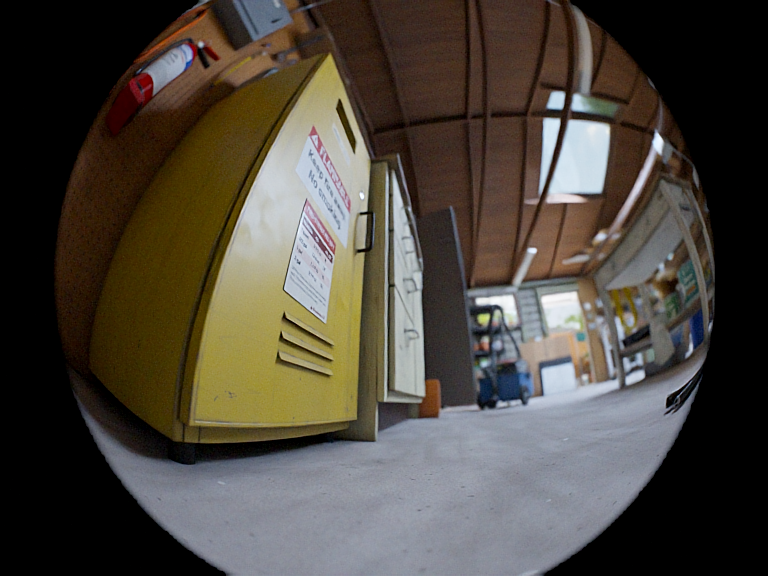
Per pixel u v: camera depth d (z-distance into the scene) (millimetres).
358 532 106
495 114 2938
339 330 464
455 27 1675
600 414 407
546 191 2763
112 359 198
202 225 241
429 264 2413
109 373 190
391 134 3353
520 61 1981
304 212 371
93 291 280
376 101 2768
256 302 252
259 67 831
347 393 462
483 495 156
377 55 2071
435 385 1298
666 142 1303
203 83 548
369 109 2898
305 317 350
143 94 254
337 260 489
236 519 90
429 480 216
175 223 270
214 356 186
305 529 102
